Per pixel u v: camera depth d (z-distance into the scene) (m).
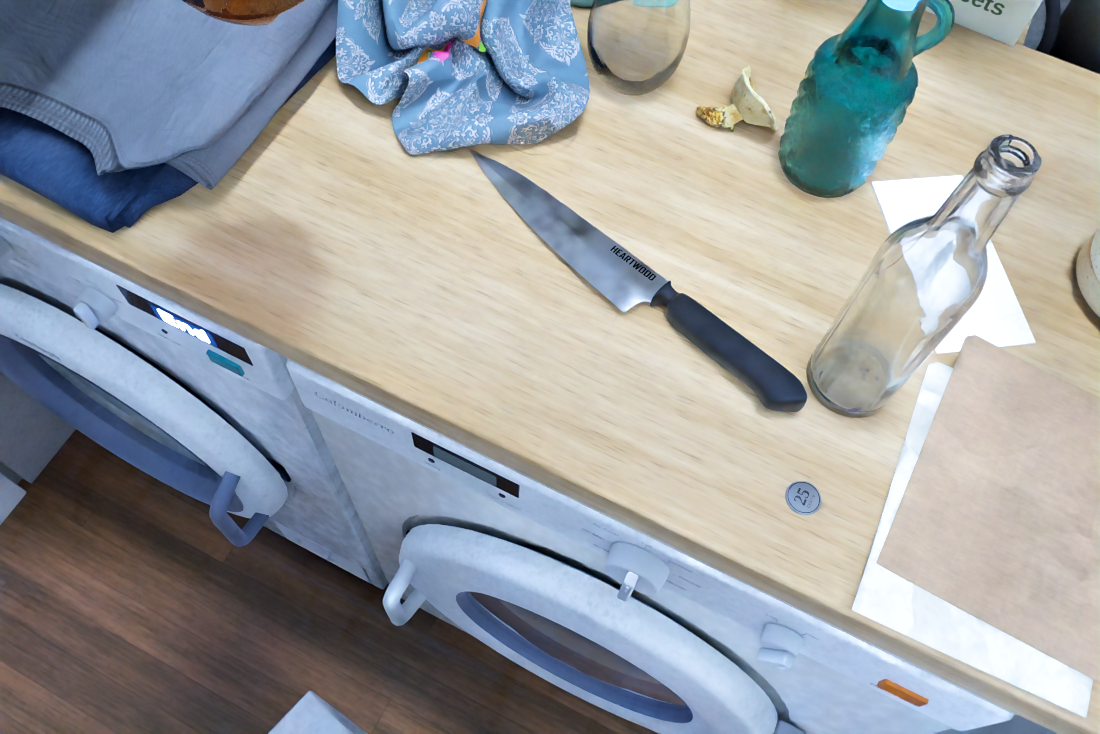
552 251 0.682
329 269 0.665
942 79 0.789
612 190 0.712
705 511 0.591
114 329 0.889
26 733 1.320
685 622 0.824
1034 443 0.621
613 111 0.752
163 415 0.917
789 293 0.675
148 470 1.241
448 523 0.926
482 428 0.611
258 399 0.850
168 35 0.693
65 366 0.926
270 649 1.395
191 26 0.696
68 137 0.676
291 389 0.795
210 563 1.453
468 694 1.379
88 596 1.419
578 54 0.744
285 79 0.690
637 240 0.691
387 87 0.725
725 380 0.637
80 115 0.667
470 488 0.745
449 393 0.622
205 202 0.688
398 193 0.701
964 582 0.573
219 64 0.645
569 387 0.629
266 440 0.967
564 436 0.611
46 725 1.327
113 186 0.660
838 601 0.567
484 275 0.669
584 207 0.703
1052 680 0.547
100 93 0.672
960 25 0.824
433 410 0.616
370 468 0.863
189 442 0.946
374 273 0.665
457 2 0.697
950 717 0.659
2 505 1.448
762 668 0.800
